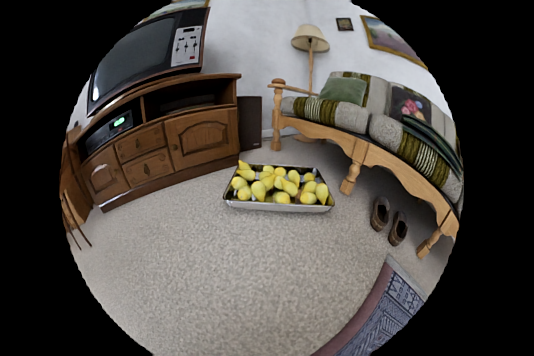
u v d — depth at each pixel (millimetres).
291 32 683
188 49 277
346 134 485
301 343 106
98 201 279
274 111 841
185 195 554
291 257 334
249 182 649
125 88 195
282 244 374
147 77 248
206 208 494
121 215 378
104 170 282
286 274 290
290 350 90
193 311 173
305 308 199
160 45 170
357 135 461
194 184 630
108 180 318
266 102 1146
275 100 785
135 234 324
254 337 134
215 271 289
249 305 215
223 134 634
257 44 703
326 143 1320
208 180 662
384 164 359
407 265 173
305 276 280
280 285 264
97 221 264
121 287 111
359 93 547
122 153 340
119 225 326
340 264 292
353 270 263
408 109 275
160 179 558
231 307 206
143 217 407
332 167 818
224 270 296
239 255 340
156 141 443
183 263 291
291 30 660
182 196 547
